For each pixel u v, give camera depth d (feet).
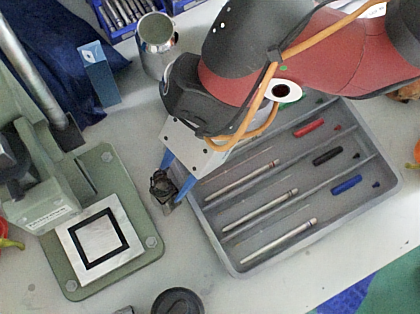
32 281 2.552
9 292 2.536
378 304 4.980
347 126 2.787
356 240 2.614
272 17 1.621
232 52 1.705
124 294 2.533
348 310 4.919
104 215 2.556
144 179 2.711
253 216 2.624
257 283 2.549
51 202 1.476
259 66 1.705
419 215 2.653
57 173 1.591
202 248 2.602
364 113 2.825
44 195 1.454
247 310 2.510
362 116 2.820
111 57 2.914
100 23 2.938
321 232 2.527
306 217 2.636
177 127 2.155
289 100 1.837
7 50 1.274
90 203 2.612
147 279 2.555
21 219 1.463
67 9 3.008
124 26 2.977
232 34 1.683
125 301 2.523
